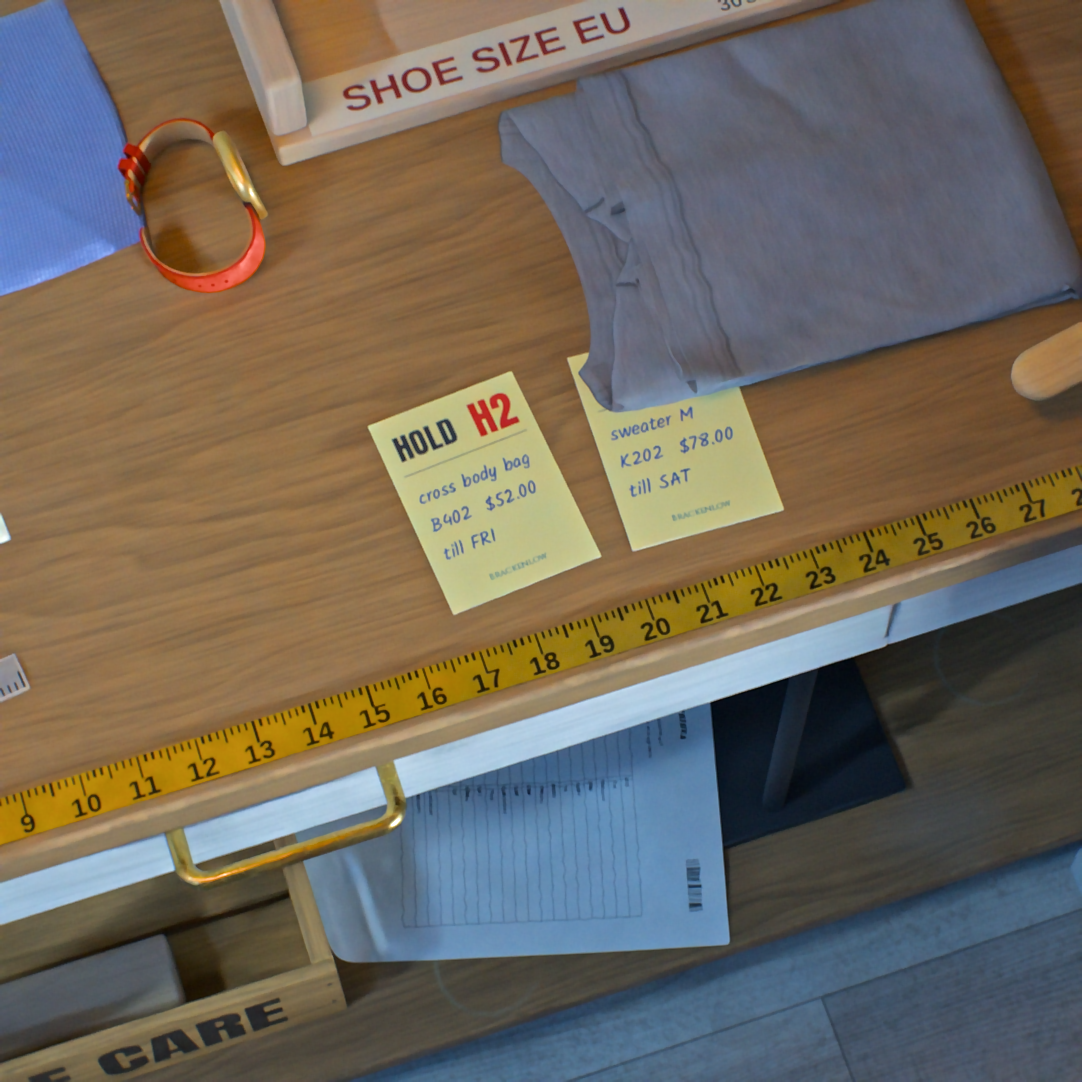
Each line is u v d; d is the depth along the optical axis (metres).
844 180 1.204
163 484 1.155
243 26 1.192
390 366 1.179
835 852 1.753
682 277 1.187
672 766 1.769
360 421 1.168
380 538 1.144
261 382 1.176
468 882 1.743
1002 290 1.179
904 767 1.778
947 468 1.158
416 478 1.155
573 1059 1.916
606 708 1.230
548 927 1.730
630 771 1.768
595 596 1.132
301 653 1.121
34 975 1.669
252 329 1.187
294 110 1.198
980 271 1.186
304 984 1.623
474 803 1.766
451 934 1.728
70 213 1.212
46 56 1.249
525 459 1.159
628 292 1.191
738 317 1.178
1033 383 1.135
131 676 1.117
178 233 1.209
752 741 1.777
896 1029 1.925
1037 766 1.778
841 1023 1.927
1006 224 1.193
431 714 1.110
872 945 1.952
